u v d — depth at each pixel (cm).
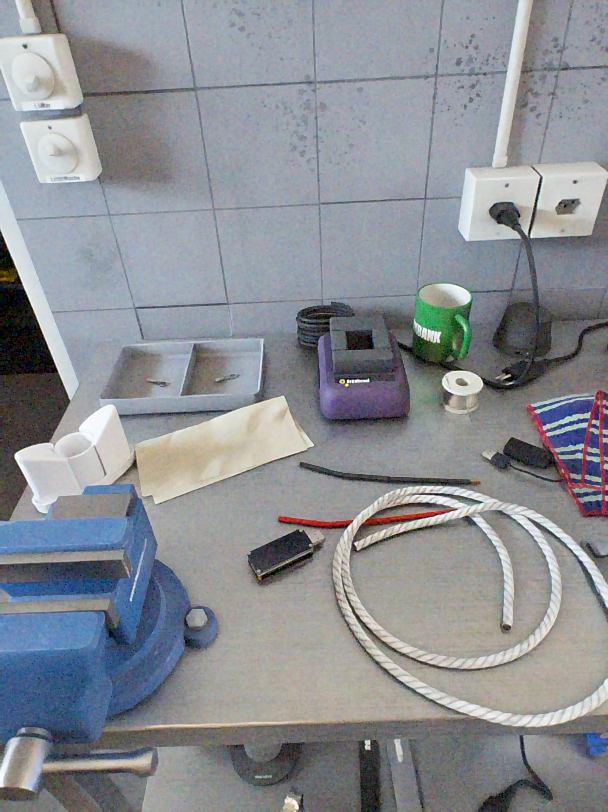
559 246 82.9
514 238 77.1
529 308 82.5
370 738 45.8
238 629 50.4
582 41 66.5
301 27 65.2
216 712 44.9
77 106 70.2
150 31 65.3
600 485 60.6
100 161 74.4
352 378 72.0
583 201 73.9
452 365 80.1
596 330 86.8
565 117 71.8
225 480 65.1
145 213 78.9
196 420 74.0
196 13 64.2
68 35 65.4
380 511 60.4
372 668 47.1
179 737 45.2
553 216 75.2
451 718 43.8
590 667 46.3
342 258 83.7
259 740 45.8
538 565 54.2
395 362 74.7
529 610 50.6
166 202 78.0
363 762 95.6
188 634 48.9
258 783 93.0
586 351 82.4
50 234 80.7
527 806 90.0
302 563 55.7
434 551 56.1
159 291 86.8
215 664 48.0
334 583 52.9
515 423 70.6
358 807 90.9
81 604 36.1
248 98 69.9
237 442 69.4
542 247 83.0
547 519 57.2
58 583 41.8
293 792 85.3
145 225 80.0
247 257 83.4
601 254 83.9
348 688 45.9
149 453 68.1
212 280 85.7
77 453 65.2
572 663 46.7
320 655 48.2
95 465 62.8
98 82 68.5
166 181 76.2
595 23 65.4
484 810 88.3
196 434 70.3
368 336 78.2
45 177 71.4
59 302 87.7
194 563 56.2
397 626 50.0
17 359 245.9
